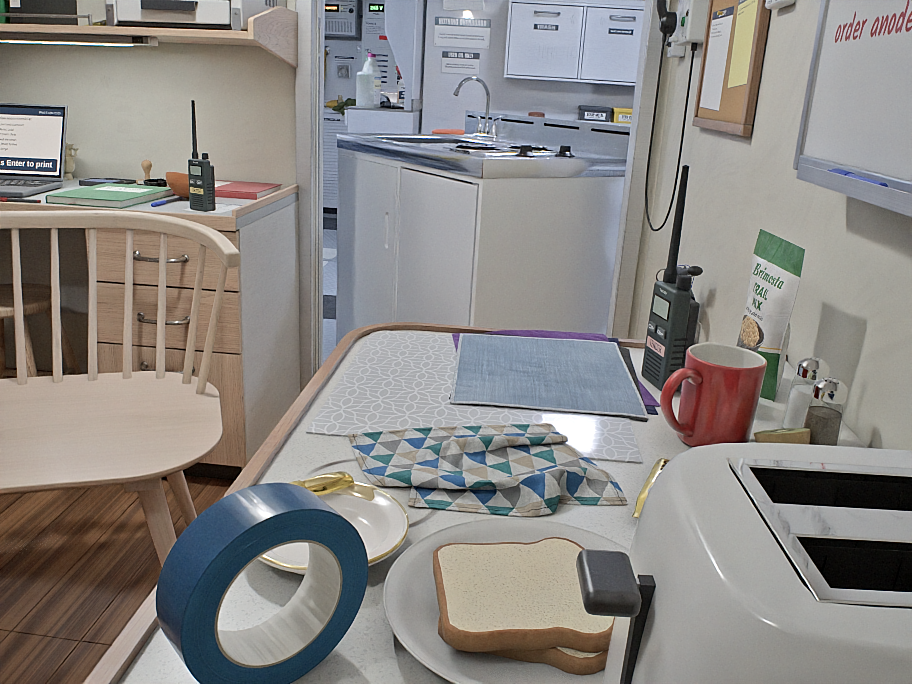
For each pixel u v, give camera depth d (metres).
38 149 2.209
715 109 1.574
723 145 1.547
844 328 0.913
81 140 2.417
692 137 1.844
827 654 0.229
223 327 1.968
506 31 4.238
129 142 2.405
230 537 0.402
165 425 1.448
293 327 2.452
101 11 2.287
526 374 0.963
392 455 0.745
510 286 2.419
